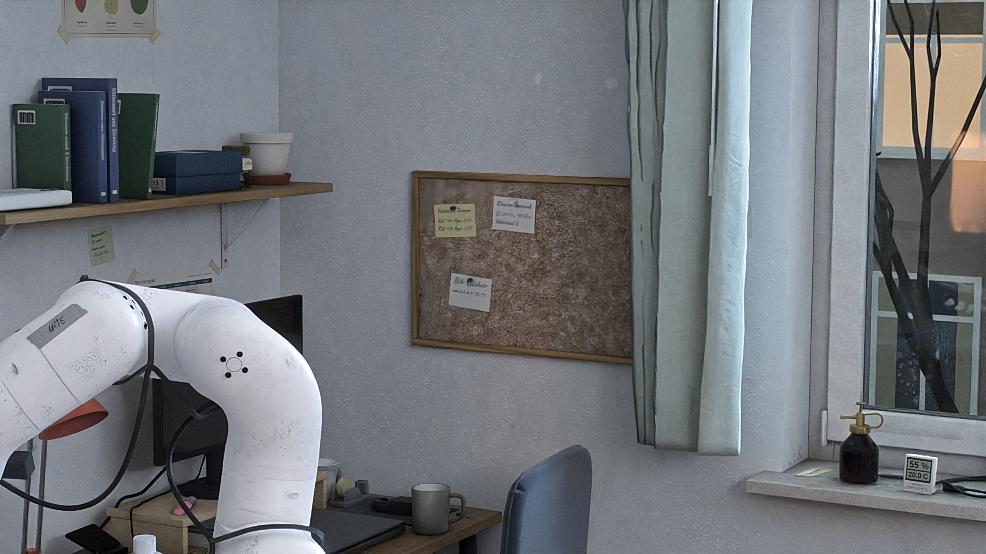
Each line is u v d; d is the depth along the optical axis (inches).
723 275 144.20
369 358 170.47
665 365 146.78
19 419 62.31
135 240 155.78
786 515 152.12
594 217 157.48
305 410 64.11
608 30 155.72
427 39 164.29
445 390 166.84
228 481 64.98
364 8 167.15
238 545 63.12
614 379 158.54
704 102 145.15
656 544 158.10
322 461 169.83
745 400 152.91
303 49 170.77
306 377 63.96
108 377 63.29
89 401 135.50
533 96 159.73
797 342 153.54
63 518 149.93
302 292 173.40
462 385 165.93
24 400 62.18
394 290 168.46
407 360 168.49
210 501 153.14
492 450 165.06
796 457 155.03
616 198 156.32
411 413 168.83
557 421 161.61
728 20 143.52
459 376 165.99
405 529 157.69
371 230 169.04
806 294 154.82
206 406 68.31
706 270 146.22
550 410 161.84
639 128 146.79
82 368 62.55
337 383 172.46
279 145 162.07
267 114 171.22
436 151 164.93
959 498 143.00
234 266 168.15
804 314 154.67
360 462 172.05
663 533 157.68
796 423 154.52
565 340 159.94
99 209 138.55
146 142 144.85
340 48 168.80
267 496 64.42
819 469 152.80
